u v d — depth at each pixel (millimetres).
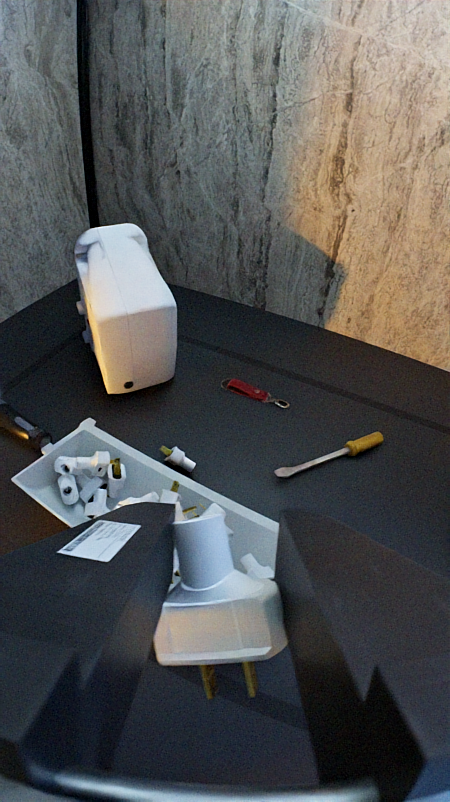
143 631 58
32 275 739
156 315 455
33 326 696
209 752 221
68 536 69
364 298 698
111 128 669
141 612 57
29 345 645
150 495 356
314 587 55
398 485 471
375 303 694
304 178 595
